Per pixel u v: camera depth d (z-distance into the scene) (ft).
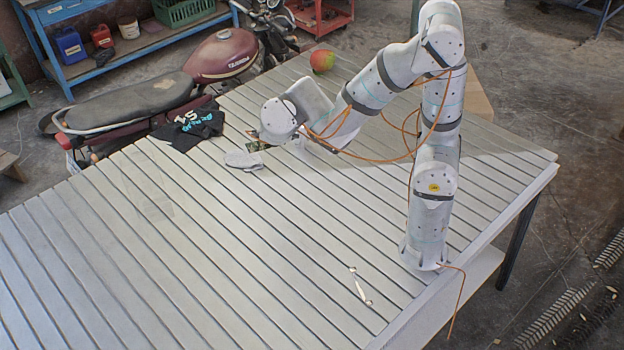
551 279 8.498
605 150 10.731
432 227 4.834
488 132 6.767
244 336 4.787
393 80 3.870
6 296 5.243
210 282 5.252
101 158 7.672
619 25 14.553
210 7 14.898
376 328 4.778
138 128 8.211
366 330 4.811
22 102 13.210
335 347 4.660
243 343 4.735
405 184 6.164
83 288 5.320
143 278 5.330
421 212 4.748
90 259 5.548
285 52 9.639
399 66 3.790
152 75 13.822
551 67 13.127
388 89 3.934
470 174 6.207
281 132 4.261
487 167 6.281
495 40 14.250
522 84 12.636
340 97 4.194
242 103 7.535
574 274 8.540
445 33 3.512
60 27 13.679
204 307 5.059
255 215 5.899
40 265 5.520
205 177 6.411
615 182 10.038
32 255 5.627
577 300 8.178
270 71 8.135
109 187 6.367
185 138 6.987
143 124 8.240
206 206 6.044
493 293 8.363
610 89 12.307
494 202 5.854
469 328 7.930
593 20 14.832
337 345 4.674
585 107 11.839
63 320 5.004
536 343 7.685
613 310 8.009
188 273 5.349
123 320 4.974
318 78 7.917
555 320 7.939
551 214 9.527
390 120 7.060
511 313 8.078
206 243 5.632
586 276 8.497
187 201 6.120
